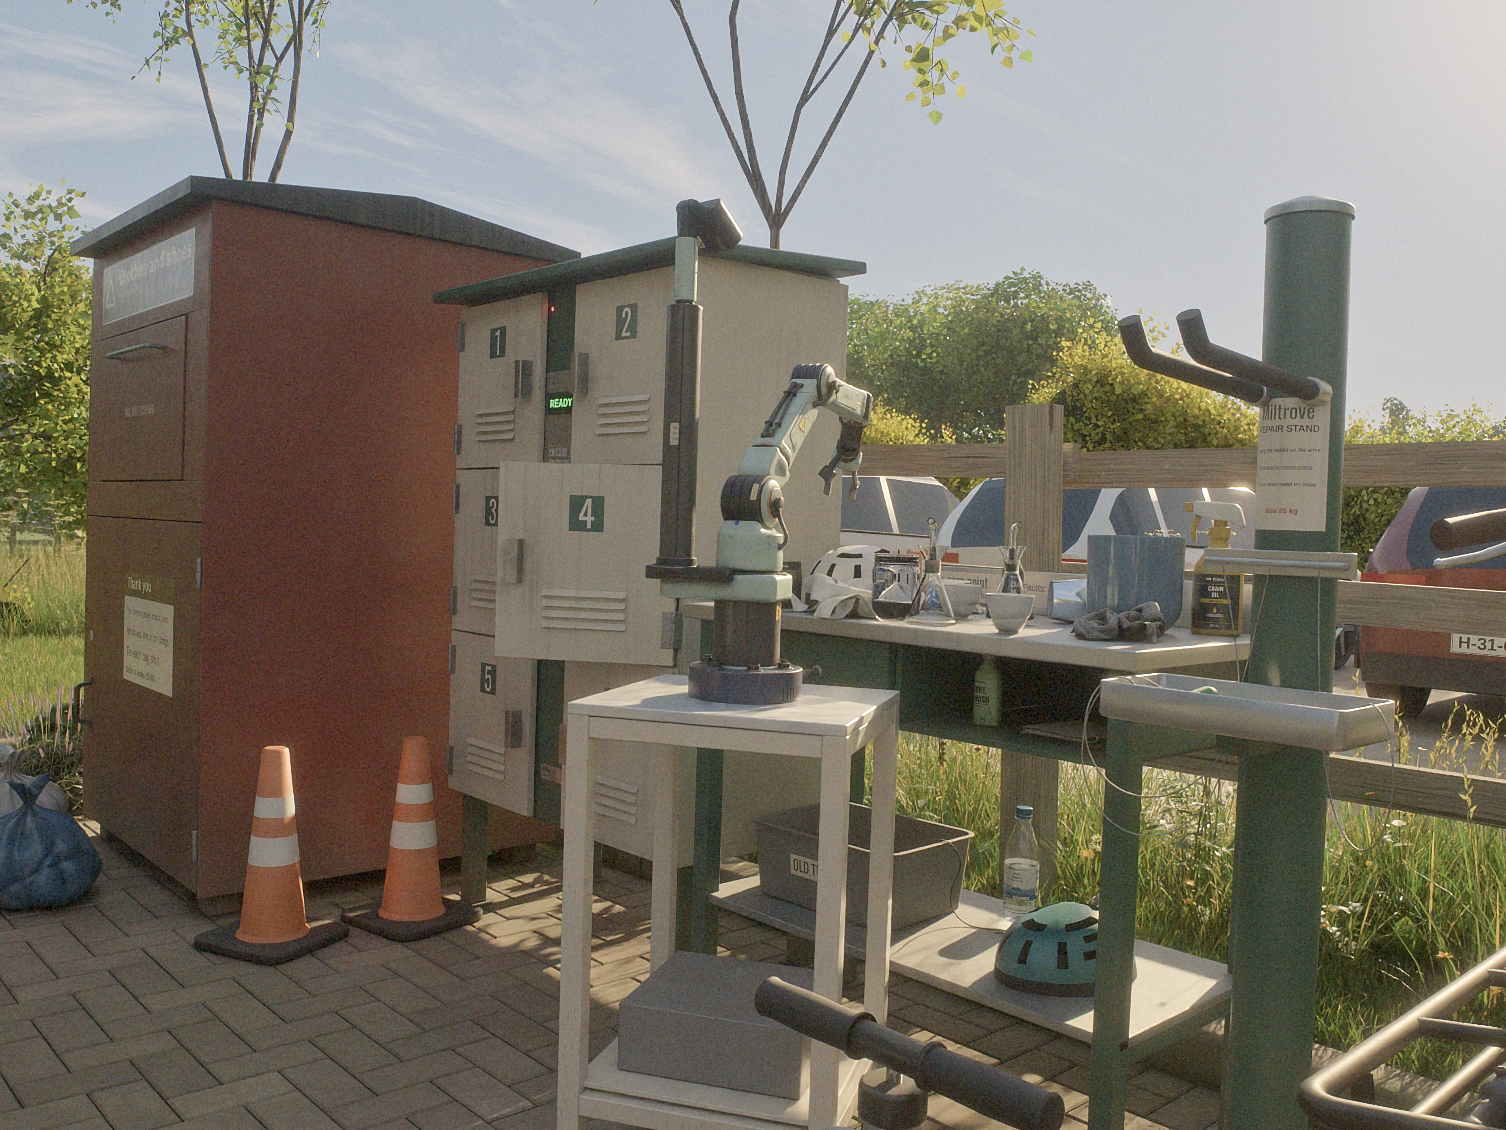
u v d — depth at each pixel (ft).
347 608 10.679
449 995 8.668
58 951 9.158
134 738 11.147
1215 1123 7.045
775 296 8.924
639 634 8.481
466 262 11.303
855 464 7.779
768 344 8.897
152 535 10.791
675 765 6.839
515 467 8.602
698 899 8.187
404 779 10.117
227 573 9.977
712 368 8.556
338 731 10.668
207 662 9.898
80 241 11.928
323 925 9.802
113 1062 7.379
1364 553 43.092
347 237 10.533
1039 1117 2.659
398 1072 7.426
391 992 8.677
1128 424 52.277
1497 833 9.719
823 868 5.397
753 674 5.868
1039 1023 6.273
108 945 9.339
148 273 10.955
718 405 8.606
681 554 6.020
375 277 10.720
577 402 9.277
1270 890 4.974
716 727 5.541
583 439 9.218
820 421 9.283
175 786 10.315
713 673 5.909
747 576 5.935
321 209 10.301
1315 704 4.823
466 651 10.460
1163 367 4.455
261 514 10.144
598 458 9.080
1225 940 9.083
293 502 10.320
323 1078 7.302
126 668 11.326
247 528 10.071
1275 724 4.455
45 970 8.765
